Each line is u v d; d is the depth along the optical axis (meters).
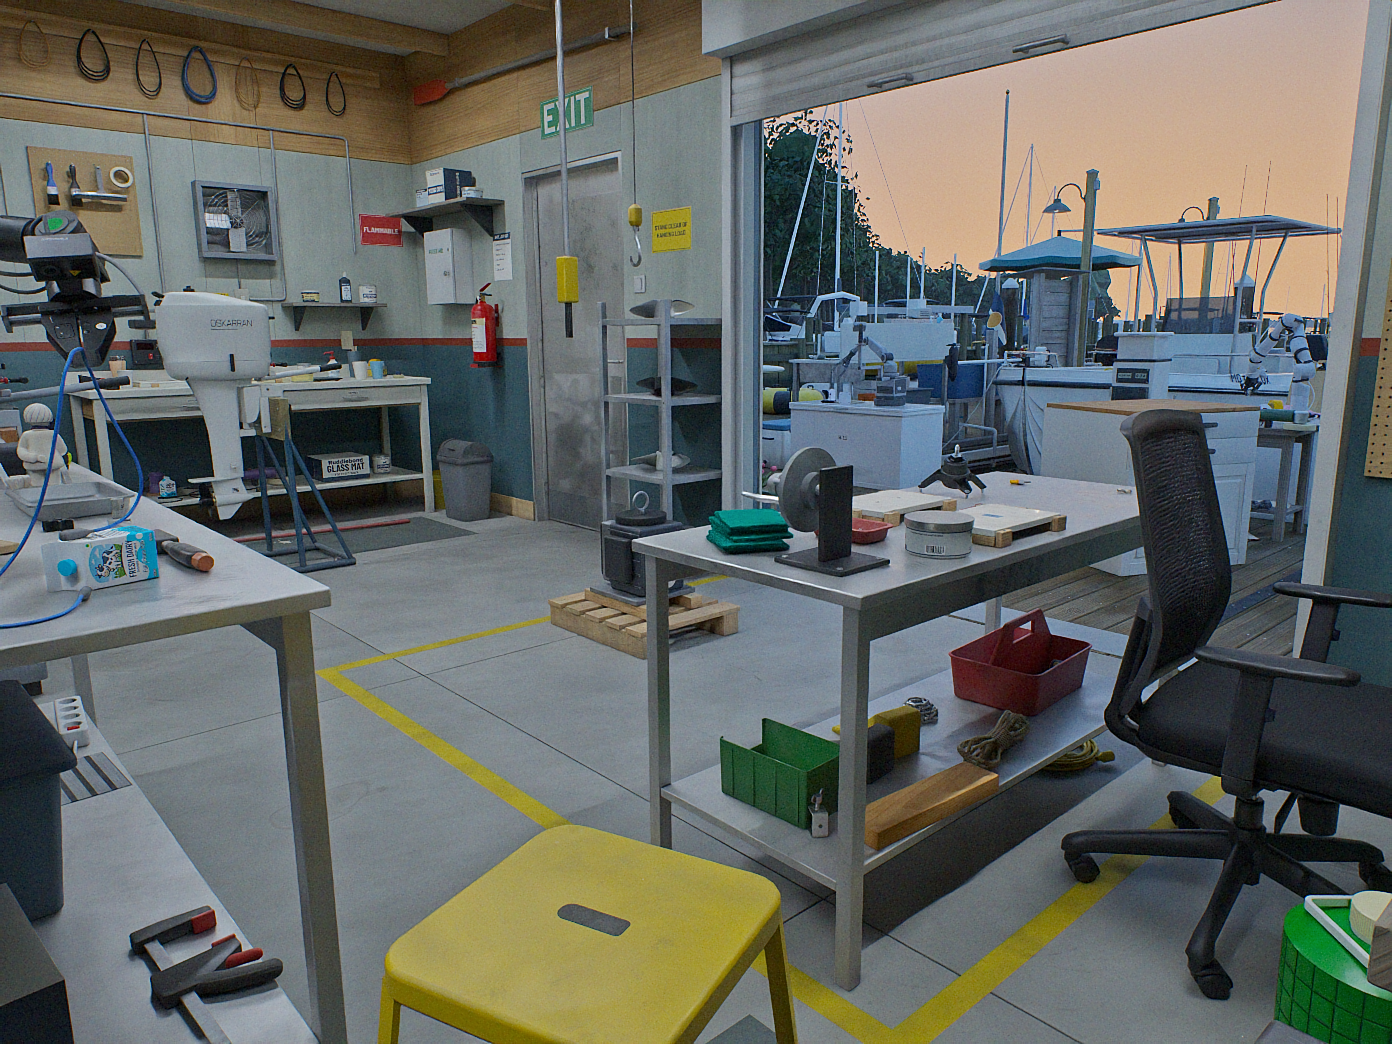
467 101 5.962
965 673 2.514
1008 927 1.897
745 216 4.368
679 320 4.286
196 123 5.706
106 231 5.462
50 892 1.528
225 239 5.808
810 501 1.753
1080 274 11.099
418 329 6.810
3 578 1.217
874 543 1.929
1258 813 1.881
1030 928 1.893
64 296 1.146
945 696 2.561
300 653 1.170
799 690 3.155
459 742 2.774
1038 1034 1.609
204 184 5.690
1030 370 7.260
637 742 2.765
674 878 0.914
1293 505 5.480
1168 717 1.771
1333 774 1.586
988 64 3.282
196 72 5.669
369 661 3.464
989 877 2.071
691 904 0.872
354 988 1.735
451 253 6.069
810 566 1.713
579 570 4.767
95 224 5.422
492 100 5.753
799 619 3.930
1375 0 2.478
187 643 3.684
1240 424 4.626
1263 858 1.875
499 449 6.240
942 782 1.993
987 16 3.280
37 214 5.239
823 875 1.726
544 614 4.027
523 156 5.589
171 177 5.658
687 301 4.708
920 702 2.409
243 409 4.666
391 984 0.786
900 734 2.184
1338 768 1.582
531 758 2.666
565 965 0.789
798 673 3.311
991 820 2.311
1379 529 2.699
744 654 3.510
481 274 6.115
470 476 5.967
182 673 3.357
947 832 2.257
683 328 4.756
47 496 1.763
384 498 6.800
